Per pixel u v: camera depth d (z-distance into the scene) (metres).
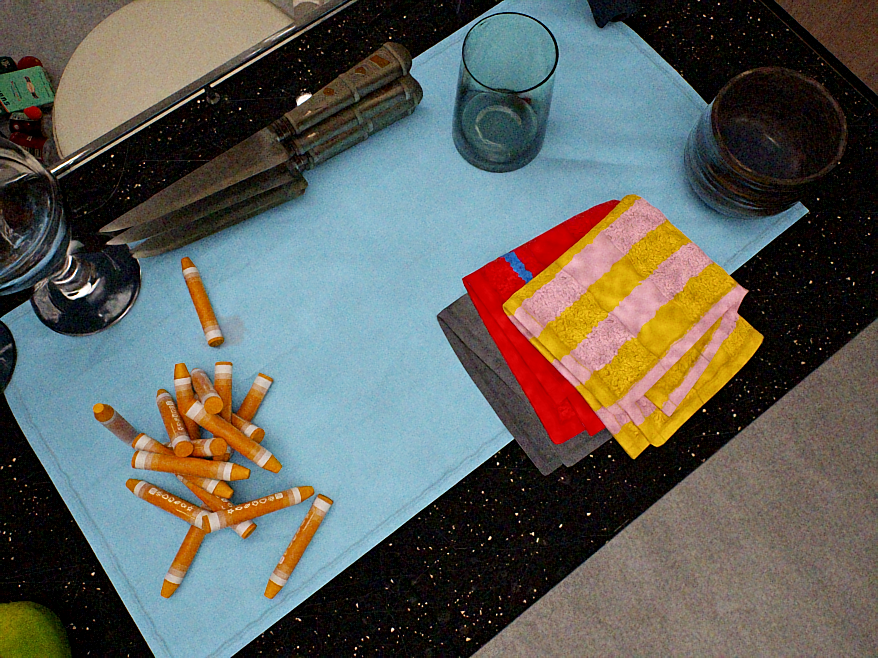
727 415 0.437
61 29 1.724
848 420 1.436
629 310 0.417
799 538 1.367
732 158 0.409
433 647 0.398
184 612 0.402
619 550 1.360
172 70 0.807
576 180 0.484
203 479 0.394
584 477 0.426
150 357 0.447
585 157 0.489
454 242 0.471
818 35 1.643
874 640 1.313
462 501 0.422
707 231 0.474
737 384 0.443
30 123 1.570
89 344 0.449
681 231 0.474
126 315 0.455
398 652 0.397
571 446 0.428
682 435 0.433
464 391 0.440
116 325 0.453
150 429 0.433
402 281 0.462
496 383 0.439
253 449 0.396
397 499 0.421
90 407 0.438
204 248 0.470
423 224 0.474
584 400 0.425
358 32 0.523
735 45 0.519
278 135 0.432
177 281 0.462
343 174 0.485
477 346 0.441
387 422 0.435
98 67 0.814
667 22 0.526
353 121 0.452
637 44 0.518
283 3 1.747
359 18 0.527
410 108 0.488
